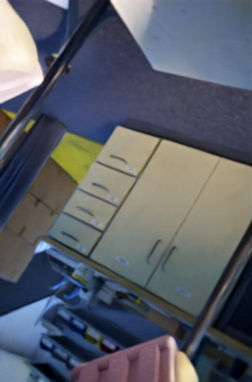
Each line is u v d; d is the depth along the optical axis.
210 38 0.523
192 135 2.945
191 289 2.460
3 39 0.052
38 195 5.585
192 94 2.503
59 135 4.201
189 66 0.595
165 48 0.588
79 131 4.121
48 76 0.900
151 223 2.731
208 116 2.619
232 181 2.634
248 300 2.578
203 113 2.620
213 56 0.549
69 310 3.321
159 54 0.608
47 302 8.676
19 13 2.770
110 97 3.118
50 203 5.756
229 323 2.353
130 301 3.269
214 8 0.477
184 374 0.067
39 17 2.678
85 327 3.127
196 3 0.485
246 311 2.602
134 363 0.071
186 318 2.381
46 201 5.700
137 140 3.041
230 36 0.502
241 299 2.370
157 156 2.920
